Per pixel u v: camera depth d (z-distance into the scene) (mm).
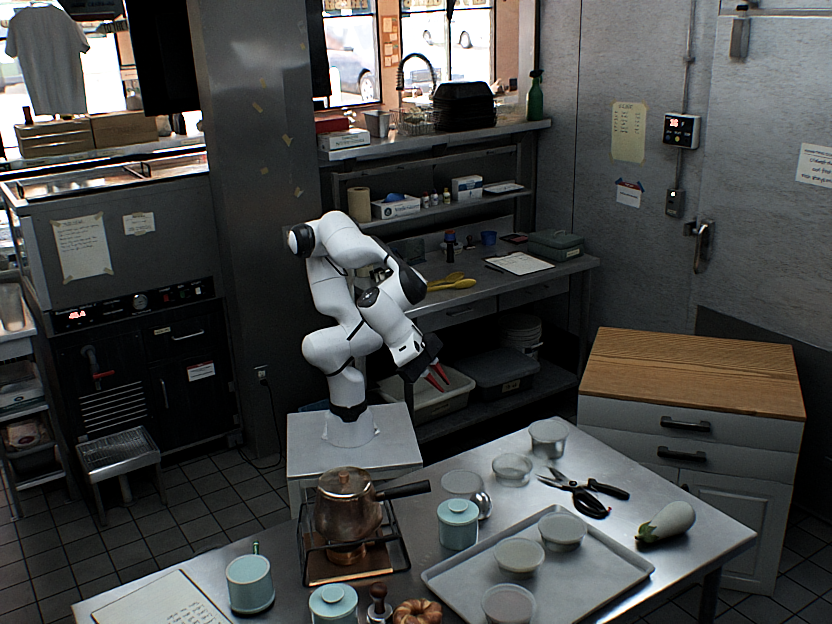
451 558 1875
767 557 2879
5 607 3038
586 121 3974
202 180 3528
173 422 3827
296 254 2289
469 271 3786
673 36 3414
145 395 3706
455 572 1860
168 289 3598
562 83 4051
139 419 3727
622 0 3597
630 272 3973
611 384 2908
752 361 3038
